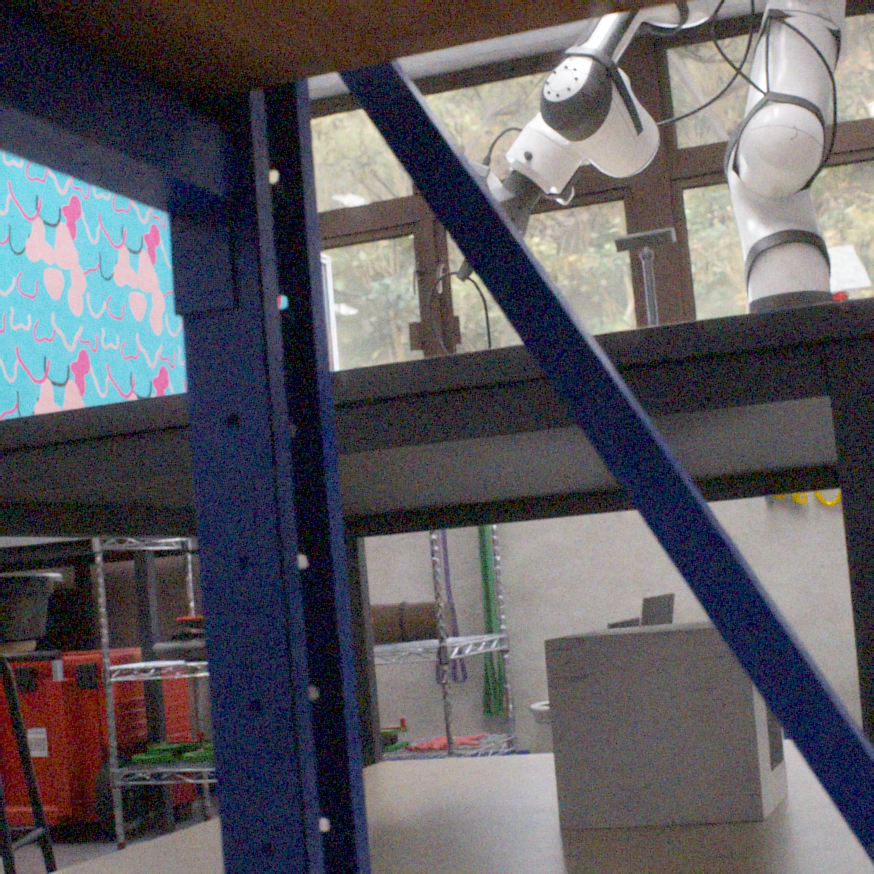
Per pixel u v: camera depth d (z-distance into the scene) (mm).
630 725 2170
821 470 3002
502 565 4627
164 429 1461
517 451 2042
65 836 4189
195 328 830
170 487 2142
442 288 4862
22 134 669
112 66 747
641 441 769
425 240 4876
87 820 4065
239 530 814
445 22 747
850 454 1237
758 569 4358
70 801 4008
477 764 3125
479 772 2985
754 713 2110
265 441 811
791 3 2035
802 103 1960
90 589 5034
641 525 4484
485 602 4559
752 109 1995
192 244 830
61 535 2307
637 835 2089
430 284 4862
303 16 723
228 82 807
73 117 676
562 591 4557
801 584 4312
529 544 4601
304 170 884
